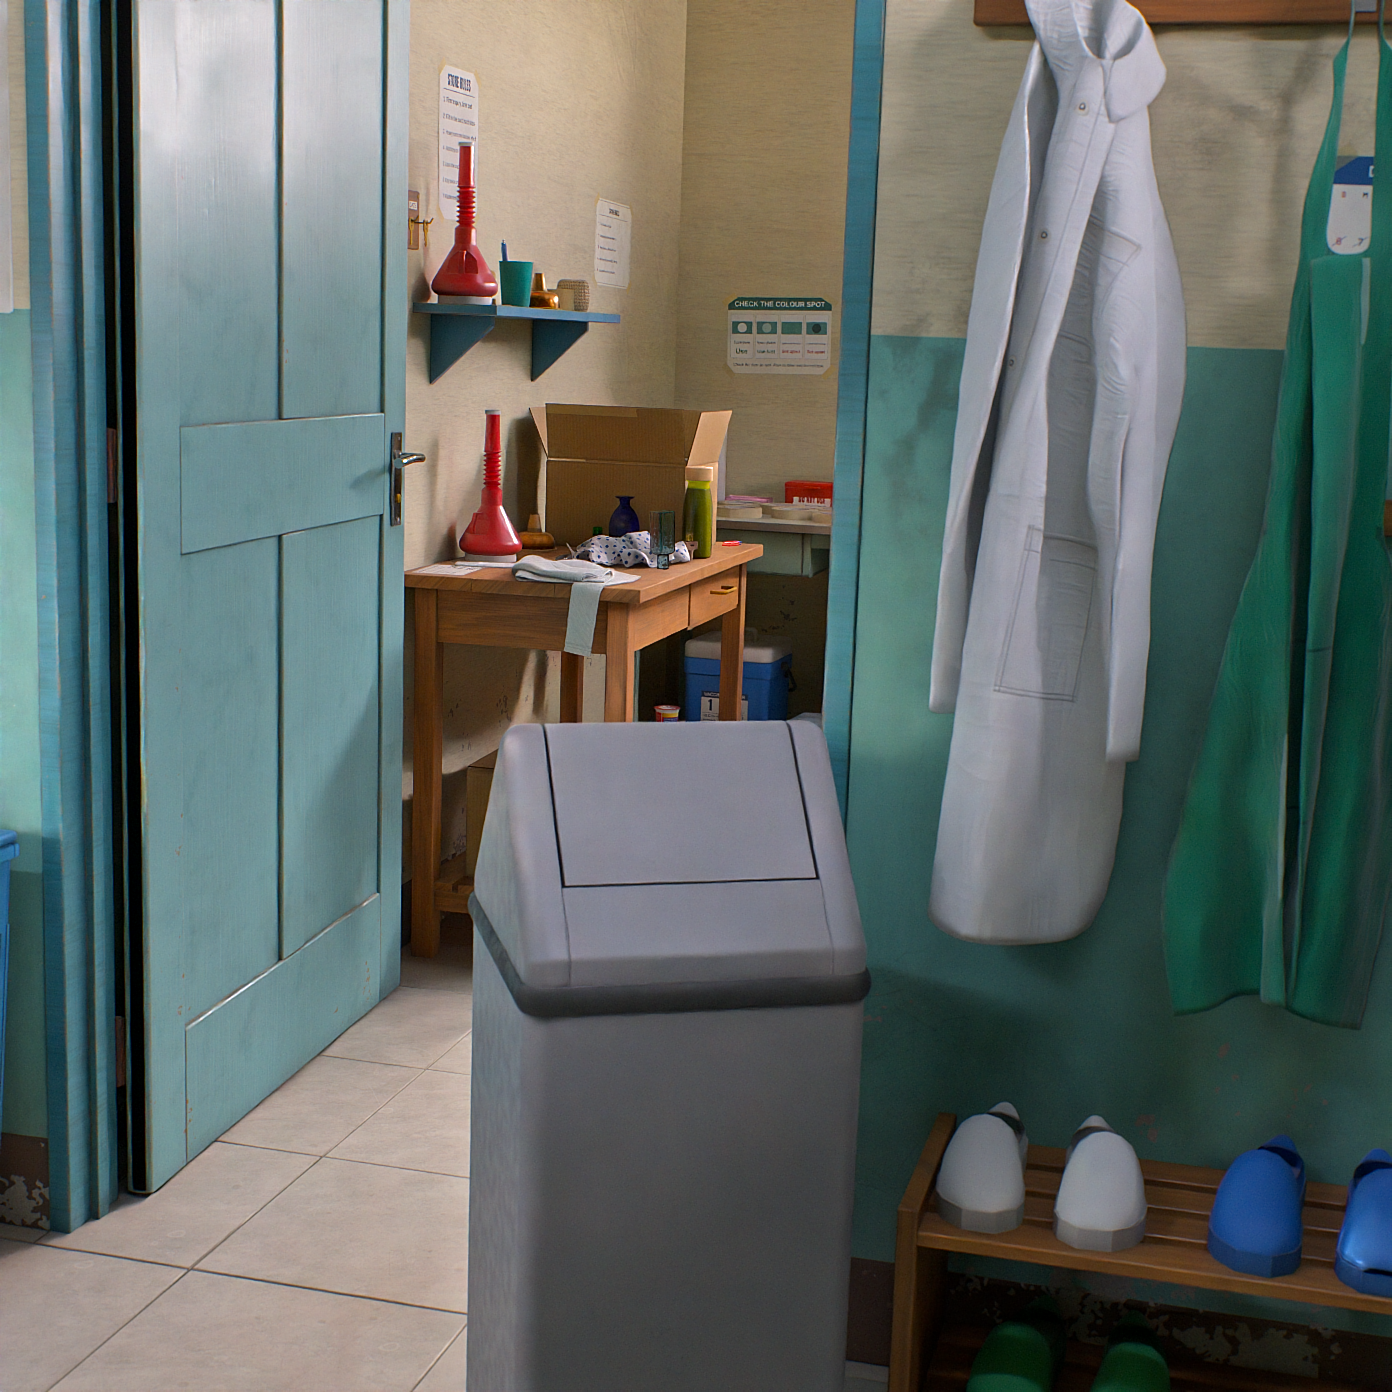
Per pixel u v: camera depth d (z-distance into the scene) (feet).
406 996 12.695
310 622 11.064
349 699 11.704
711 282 18.826
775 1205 6.746
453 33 13.343
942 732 7.819
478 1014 7.404
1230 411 7.359
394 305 11.895
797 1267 6.807
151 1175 9.597
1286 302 7.251
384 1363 8.166
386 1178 9.952
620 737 6.884
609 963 6.451
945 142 7.471
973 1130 7.415
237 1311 8.555
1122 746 7.134
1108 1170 7.178
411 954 13.504
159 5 8.873
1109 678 7.092
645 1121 6.577
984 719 7.099
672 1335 6.735
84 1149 9.276
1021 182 6.918
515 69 14.474
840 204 18.407
